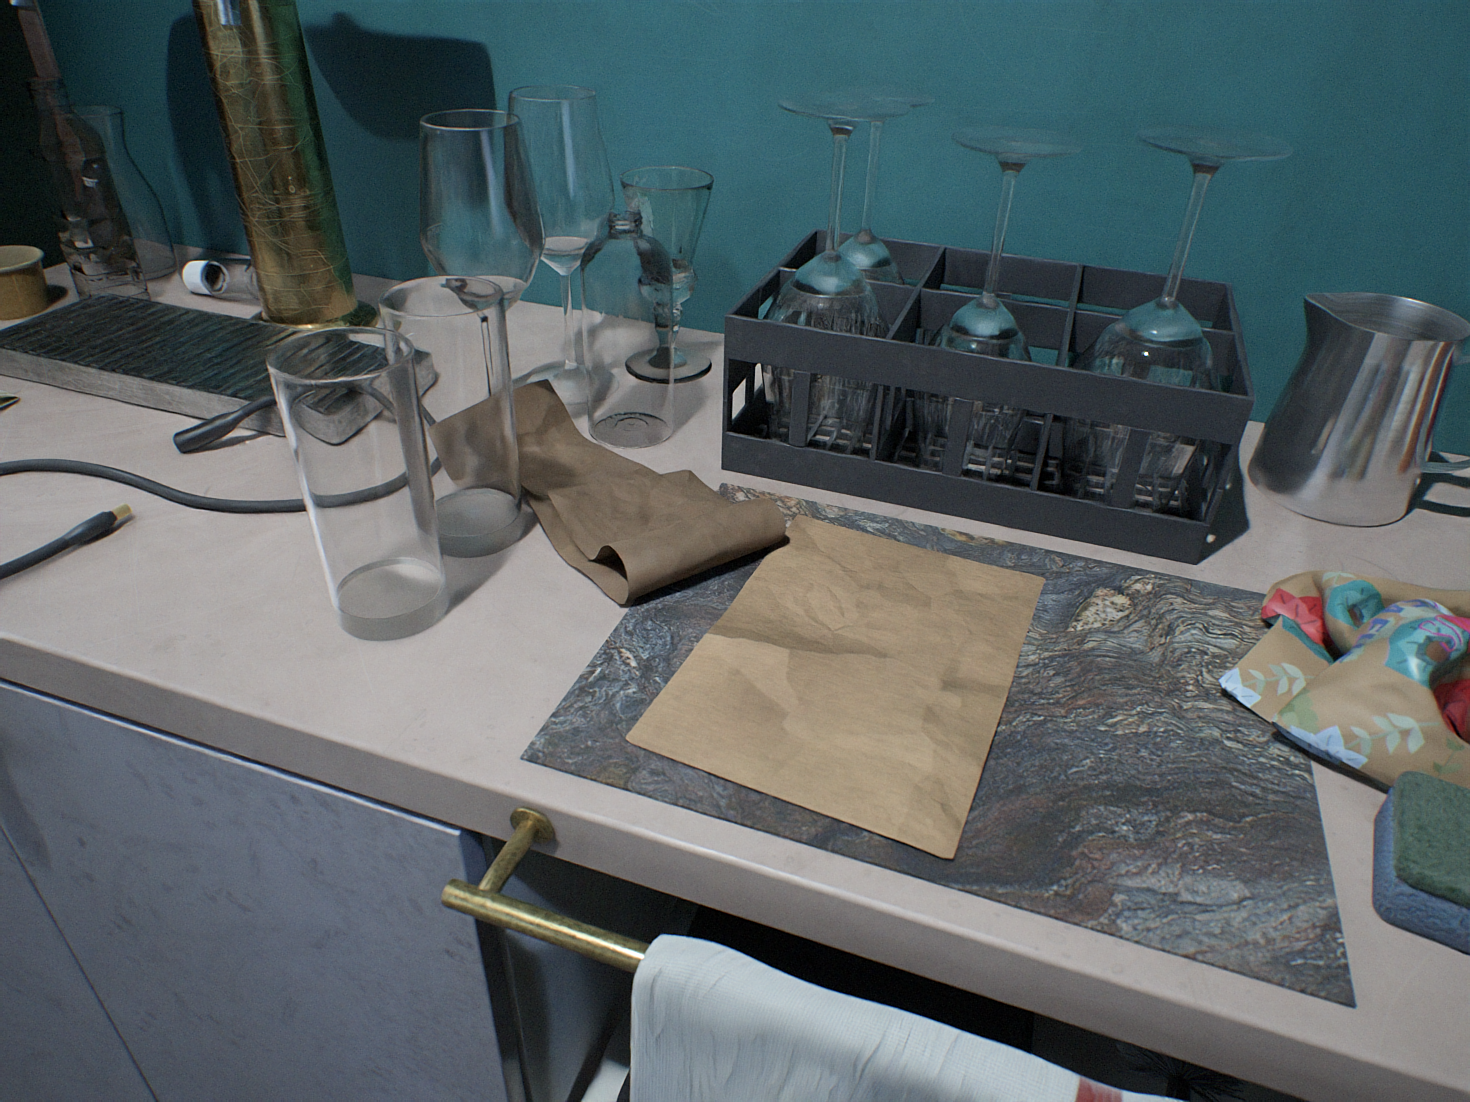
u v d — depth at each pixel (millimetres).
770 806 443
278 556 595
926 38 734
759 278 876
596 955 398
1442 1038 365
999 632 542
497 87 865
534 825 448
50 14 979
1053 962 387
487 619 551
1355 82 663
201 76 959
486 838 510
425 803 476
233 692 496
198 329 818
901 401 735
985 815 443
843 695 498
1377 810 456
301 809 517
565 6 809
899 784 446
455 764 461
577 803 444
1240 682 507
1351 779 472
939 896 409
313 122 799
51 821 629
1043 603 577
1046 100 729
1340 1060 363
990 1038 773
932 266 733
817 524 637
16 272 868
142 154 1032
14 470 662
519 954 579
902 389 732
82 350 778
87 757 567
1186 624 565
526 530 628
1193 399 567
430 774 461
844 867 420
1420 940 399
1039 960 389
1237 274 747
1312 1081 373
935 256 754
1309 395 652
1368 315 676
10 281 868
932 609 561
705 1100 421
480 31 844
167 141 1012
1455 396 741
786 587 572
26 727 573
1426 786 426
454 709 491
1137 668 531
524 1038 615
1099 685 518
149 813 578
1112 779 463
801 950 831
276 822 533
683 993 384
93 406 750
